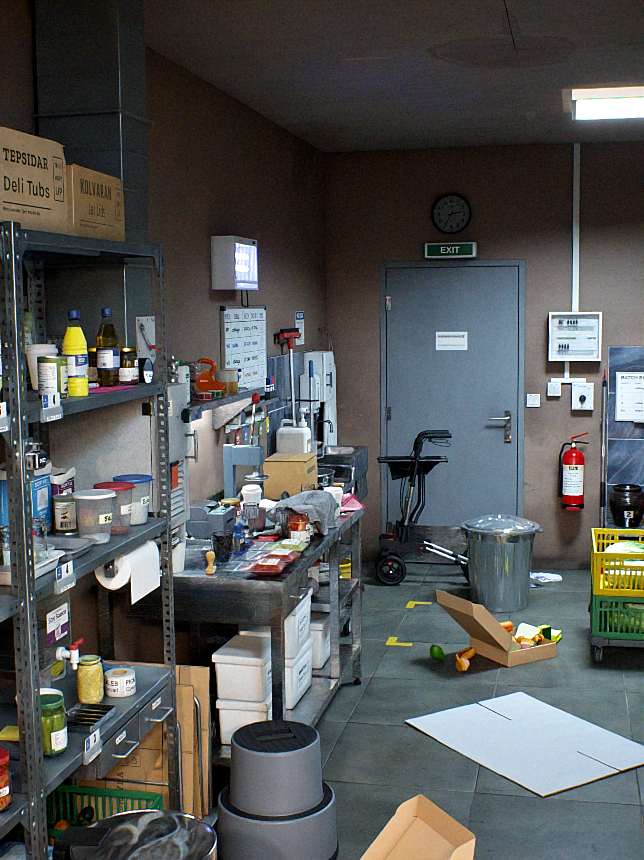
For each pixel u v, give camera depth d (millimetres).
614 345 7253
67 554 2822
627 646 5446
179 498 3669
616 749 4420
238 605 3853
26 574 2506
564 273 7272
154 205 4481
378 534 7746
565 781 4128
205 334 5134
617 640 5453
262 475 4717
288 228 6605
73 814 3643
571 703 4963
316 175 7306
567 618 6310
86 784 3685
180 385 3650
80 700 3112
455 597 5452
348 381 7671
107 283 3454
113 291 3453
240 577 3803
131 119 3467
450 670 5440
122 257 3356
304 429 6207
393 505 7702
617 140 7051
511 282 7356
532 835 3724
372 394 7644
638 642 5431
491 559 6404
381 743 4539
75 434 3492
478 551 6445
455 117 6151
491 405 7476
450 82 5171
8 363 2411
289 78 5044
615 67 4848
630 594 5417
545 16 3976
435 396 7552
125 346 3464
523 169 7255
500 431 7482
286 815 3459
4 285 2431
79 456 3497
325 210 7573
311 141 7008
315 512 4388
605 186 7153
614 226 7169
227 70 4854
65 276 3482
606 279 7218
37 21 3409
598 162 7146
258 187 5962
